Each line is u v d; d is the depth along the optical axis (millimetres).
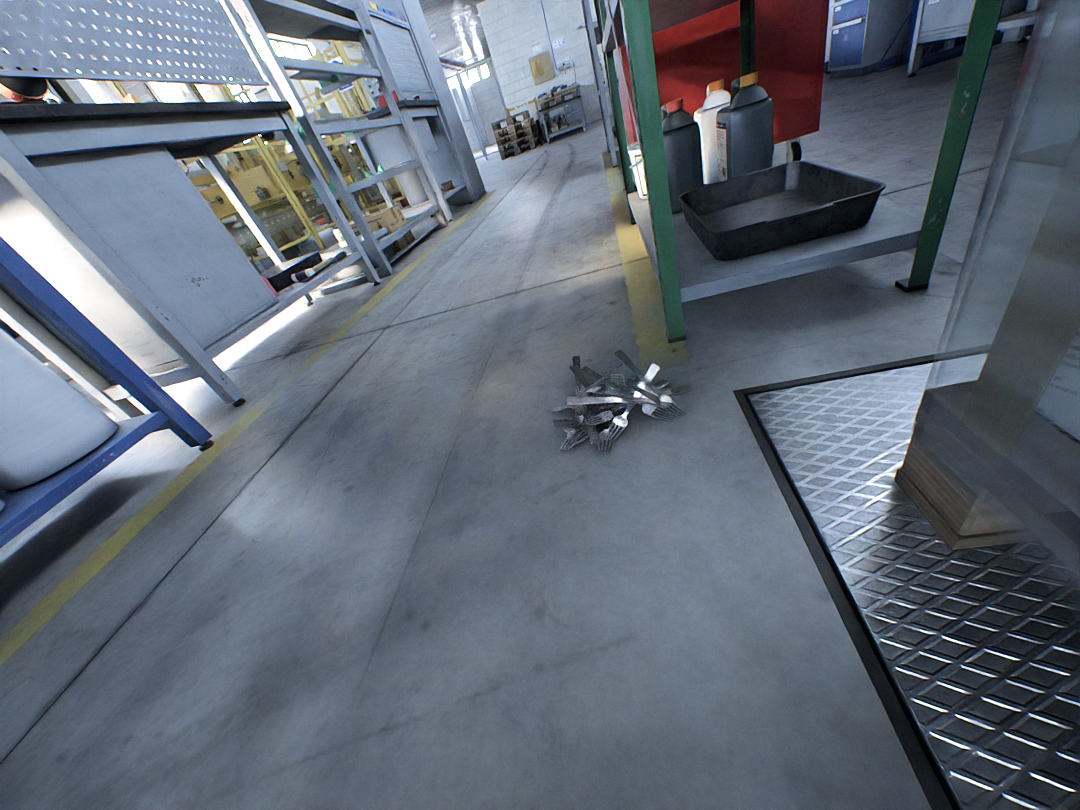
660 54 1460
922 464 435
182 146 1781
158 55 1323
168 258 1278
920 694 337
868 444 542
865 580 416
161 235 1270
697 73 1485
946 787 300
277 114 1794
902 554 425
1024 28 2372
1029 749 296
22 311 1246
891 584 407
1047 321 271
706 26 1405
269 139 2024
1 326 2094
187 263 1332
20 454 875
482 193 4395
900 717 330
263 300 1587
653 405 733
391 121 2749
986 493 360
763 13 1373
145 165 1260
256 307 1551
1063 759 288
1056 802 274
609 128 3013
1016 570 384
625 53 1466
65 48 1084
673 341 885
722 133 1163
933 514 432
